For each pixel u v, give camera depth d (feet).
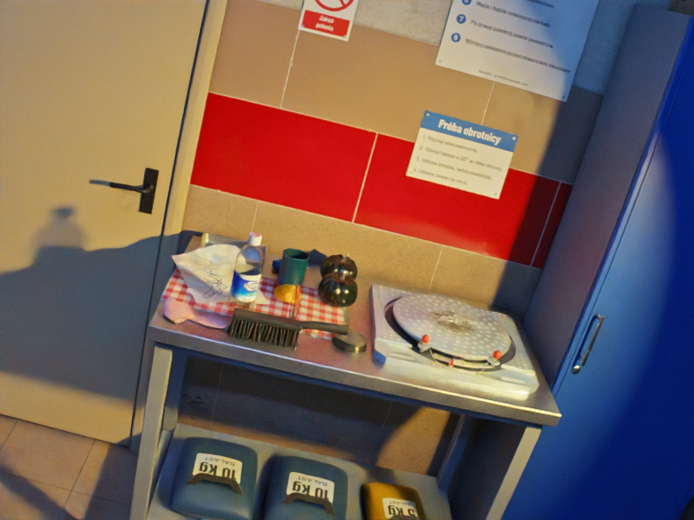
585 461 7.489
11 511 7.606
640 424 7.324
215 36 7.202
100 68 7.358
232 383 8.729
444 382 6.500
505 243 8.074
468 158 7.714
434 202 7.901
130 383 8.746
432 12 7.175
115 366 8.660
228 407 8.855
